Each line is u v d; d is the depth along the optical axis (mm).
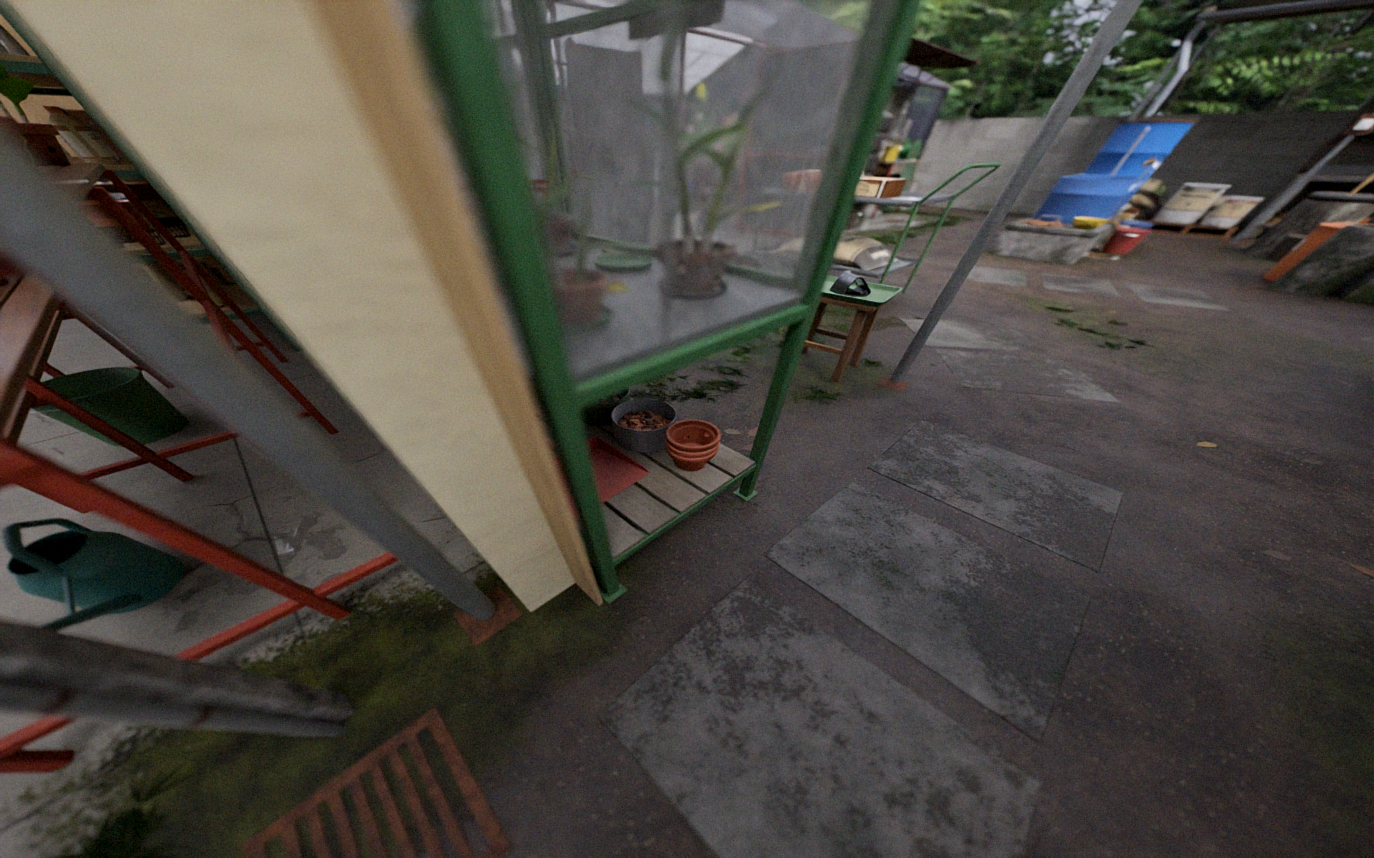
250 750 691
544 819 624
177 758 681
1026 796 651
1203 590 962
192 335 306
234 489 1206
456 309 368
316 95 251
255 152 248
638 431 1009
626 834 611
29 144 1079
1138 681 796
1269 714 751
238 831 610
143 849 592
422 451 458
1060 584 970
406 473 1272
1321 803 649
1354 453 1410
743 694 767
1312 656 838
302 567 988
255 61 228
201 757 682
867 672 802
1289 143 4734
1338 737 723
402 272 339
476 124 243
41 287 899
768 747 700
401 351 377
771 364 1938
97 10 191
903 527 1110
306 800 637
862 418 1560
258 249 275
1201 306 2731
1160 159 4177
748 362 1954
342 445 1386
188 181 238
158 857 585
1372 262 2773
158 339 293
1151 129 4010
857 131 511
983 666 814
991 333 2289
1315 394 1754
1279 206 4691
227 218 257
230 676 544
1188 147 5204
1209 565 1021
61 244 243
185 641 839
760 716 738
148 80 210
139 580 877
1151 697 773
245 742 700
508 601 918
